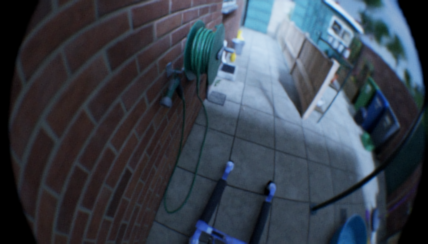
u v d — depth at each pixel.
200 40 0.617
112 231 0.330
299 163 1.229
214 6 0.898
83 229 0.178
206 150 1.207
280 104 1.756
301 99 1.829
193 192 0.970
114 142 0.351
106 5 0.163
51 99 0.103
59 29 0.069
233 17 1.947
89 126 0.236
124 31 0.266
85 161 0.227
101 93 0.258
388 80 1.107
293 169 1.181
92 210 0.241
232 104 1.608
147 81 0.463
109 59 0.251
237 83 1.891
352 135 1.670
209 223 0.843
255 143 1.320
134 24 0.288
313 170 1.187
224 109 1.541
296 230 0.817
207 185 1.020
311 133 1.515
